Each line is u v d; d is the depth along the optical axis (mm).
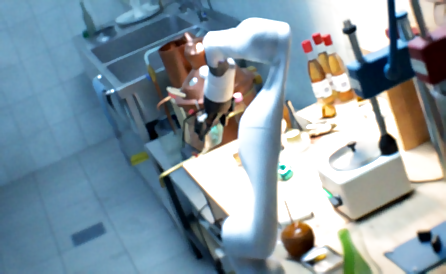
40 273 4852
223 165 2960
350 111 3019
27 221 5667
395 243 2116
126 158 5991
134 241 4854
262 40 2015
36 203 5927
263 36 2016
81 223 5342
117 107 4676
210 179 2886
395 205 2295
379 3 2783
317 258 2160
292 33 3731
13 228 5632
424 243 2052
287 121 2846
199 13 4896
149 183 5008
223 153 3061
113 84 4338
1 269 5075
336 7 3146
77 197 5778
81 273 4687
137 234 4928
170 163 3926
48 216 5632
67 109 6591
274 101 2002
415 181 2361
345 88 3095
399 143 2643
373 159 2286
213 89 2426
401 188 2300
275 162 1982
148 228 4955
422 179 2376
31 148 6548
